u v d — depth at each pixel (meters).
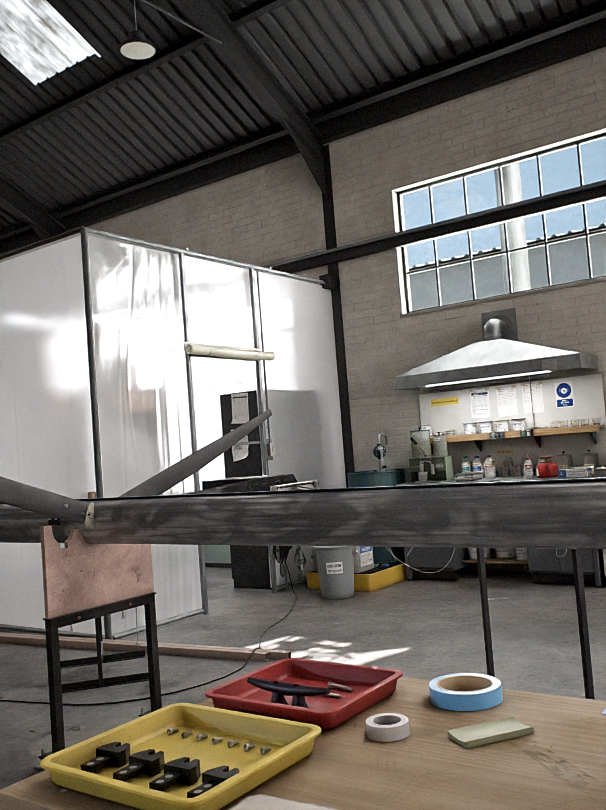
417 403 8.079
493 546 2.525
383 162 8.317
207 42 8.056
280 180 9.111
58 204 11.032
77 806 0.912
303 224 8.919
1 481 3.250
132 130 9.440
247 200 9.398
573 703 1.130
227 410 7.863
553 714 1.092
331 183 8.692
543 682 4.115
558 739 1.002
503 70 7.438
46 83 8.970
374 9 7.298
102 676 4.661
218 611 6.662
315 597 6.962
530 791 0.863
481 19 7.216
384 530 2.721
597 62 7.044
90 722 4.024
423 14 7.245
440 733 1.053
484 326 7.434
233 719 1.103
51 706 3.455
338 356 8.632
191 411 6.666
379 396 8.340
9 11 8.197
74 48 8.429
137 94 8.866
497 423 7.389
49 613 3.470
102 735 1.057
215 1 7.362
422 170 8.051
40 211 10.954
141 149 9.658
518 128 7.465
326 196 8.701
